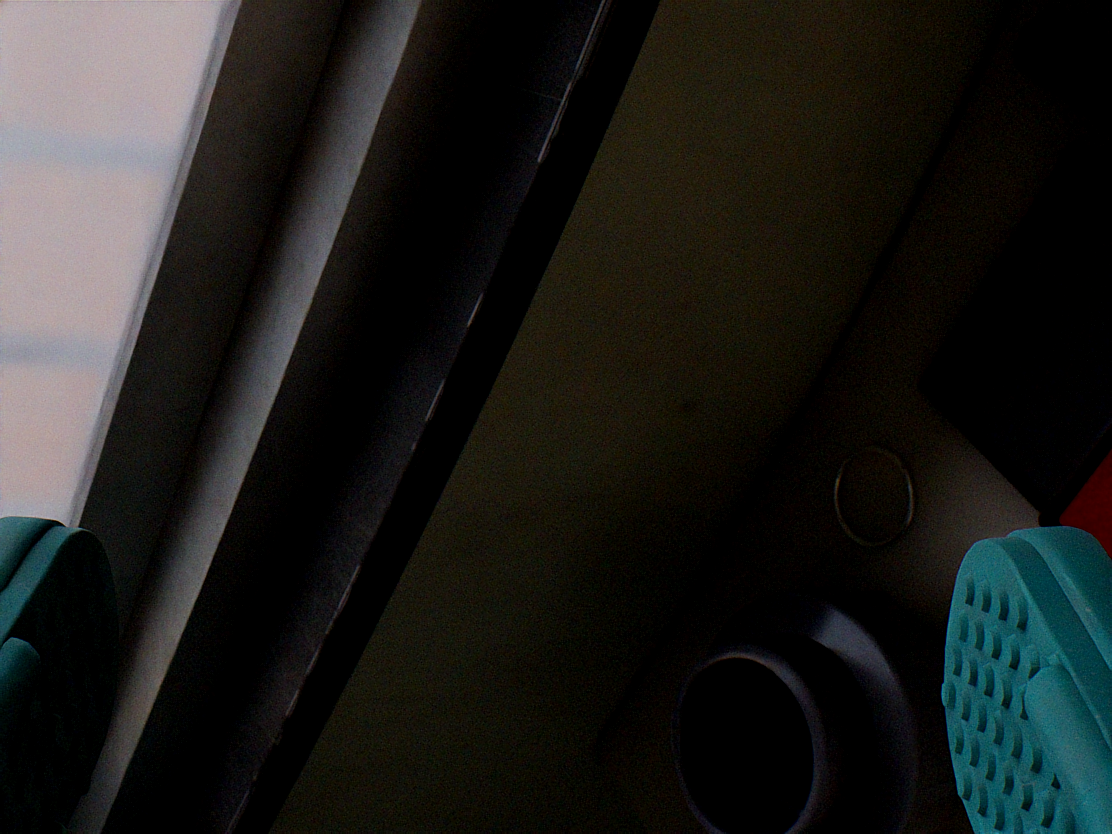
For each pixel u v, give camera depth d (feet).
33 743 0.359
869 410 1.499
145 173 1.477
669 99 1.298
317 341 1.441
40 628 0.368
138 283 1.544
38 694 0.369
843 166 1.427
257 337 1.526
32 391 1.575
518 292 1.276
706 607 1.701
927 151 1.464
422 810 1.822
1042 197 1.286
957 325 1.367
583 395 1.468
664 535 1.657
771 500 1.626
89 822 1.828
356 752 1.689
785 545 1.588
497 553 1.562
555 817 1.966
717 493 1.650
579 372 1.448
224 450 1.569
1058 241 1.272
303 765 1.571
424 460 1.351
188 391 1.605
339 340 1.450
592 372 1.454
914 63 1.388
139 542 1.706
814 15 1.306
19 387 1.566
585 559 1.626
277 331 1.478
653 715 1.754
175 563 1.662
